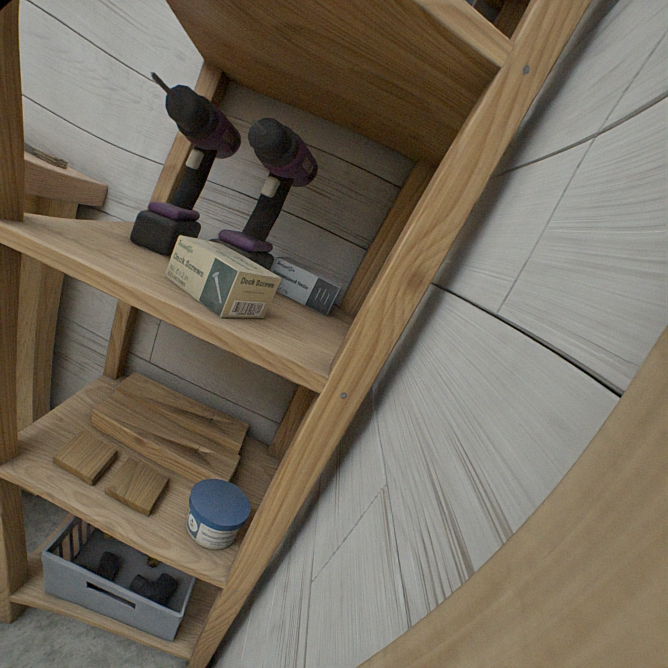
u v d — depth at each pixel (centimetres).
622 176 12.9
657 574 5.1
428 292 37.0
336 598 24.1
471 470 16.8
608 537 6.5
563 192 17.7
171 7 36.2
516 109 22.9
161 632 58.3
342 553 27.4
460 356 23.5
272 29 30.4
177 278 34.6
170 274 35.0
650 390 6.9
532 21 20.5
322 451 36.3
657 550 5.3
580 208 15.5
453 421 20.7
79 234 34.1
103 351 72.2
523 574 8.4
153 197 55.1
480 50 21.2
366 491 28.9
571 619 6.3
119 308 63.9
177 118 30.0
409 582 17.0
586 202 15.1
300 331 41.3
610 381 10.5
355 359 32.4
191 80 49.9
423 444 23.1
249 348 31.9
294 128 55.0
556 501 8.6
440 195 26.5
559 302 15.1
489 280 23.8
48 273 55.7
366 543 24.2
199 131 34.2
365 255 62.1
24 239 26.2
